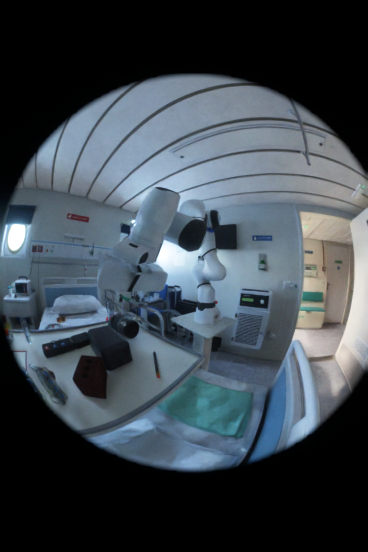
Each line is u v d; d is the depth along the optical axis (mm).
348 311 1192
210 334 602
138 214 234
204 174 951
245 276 1454
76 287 1060
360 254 433
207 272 731
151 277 328
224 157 693
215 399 298
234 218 1524
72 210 926
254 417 172
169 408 232
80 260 1167
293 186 774
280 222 1200
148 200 221
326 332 1317
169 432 133
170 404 250
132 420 71
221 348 1575
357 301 461
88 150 356
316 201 795
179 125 386
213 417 206
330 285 1699
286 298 1168
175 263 2036
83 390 73
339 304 1465
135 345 299
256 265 1382
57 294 810
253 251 1402
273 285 1265
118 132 325
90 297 1025
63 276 949
